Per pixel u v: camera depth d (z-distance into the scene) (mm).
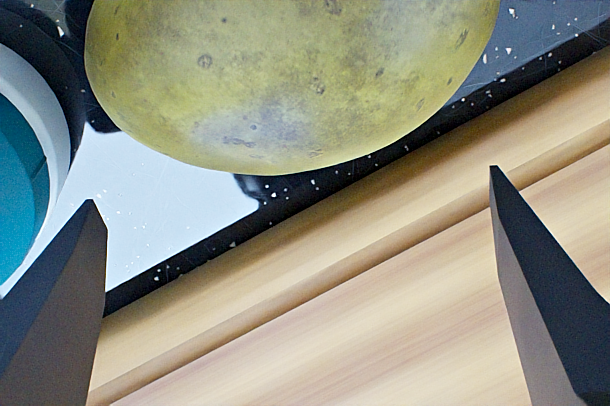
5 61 244
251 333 280
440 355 288
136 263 288
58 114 256
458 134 269
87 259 182
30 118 238
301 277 273
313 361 285
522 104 263
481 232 270
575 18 264
